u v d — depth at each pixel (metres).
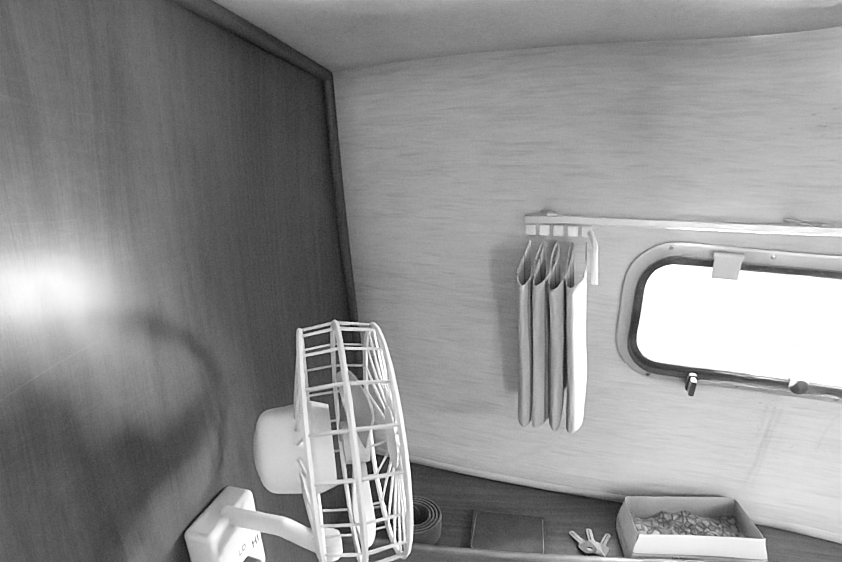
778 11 0.346
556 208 0.557
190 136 0.336
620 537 0.596
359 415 0.293
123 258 0.273
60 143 0.223
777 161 0.439
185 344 0.338
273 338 0.485
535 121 0.527
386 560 0.268
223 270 0.391
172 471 0.316
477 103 0.545
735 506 0.589
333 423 0.666
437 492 0.740
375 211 0.657
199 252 0.356
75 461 0.233
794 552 0.554
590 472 0.687
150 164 0.294
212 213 0.372
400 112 0.586
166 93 0.304
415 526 0.613
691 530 0.585
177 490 0.320
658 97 0.464
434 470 0.804
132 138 0.276
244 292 0.426
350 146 0.632
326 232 0.633
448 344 0.696
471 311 0.659
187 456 0.335
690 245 0.504
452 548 0.567
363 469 0.324
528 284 0.450
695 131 0.462
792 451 0.546
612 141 0.501
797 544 0.566
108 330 0.261
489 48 0.501
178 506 0.319
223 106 0.377
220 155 0.379
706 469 0.606
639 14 0.372
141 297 0.291
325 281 0.633
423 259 0.656
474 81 0.535
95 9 0.238
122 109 0.265
